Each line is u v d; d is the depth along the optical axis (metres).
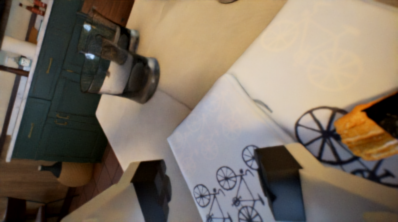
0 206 2.516
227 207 0.163
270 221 0.138
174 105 0.272
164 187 0.082
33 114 1.815
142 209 0.075
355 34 0.123
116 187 0.072
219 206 0.168
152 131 0.302
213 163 0.184
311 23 0.145
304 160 0.060
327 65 0.132
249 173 0.157
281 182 0.060
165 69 0.310
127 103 0.394
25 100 1.731
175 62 0.292
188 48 0.274
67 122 1.978
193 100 0.244
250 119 0.162
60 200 2.855
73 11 1.665
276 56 0.161
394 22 0.110
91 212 0.061
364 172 0.112
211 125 0.196
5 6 1.855
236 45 0.210
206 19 0.257
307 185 0.056
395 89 0.106
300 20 0.152
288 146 0.069
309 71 0.141
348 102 0.122
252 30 0.198
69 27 1.697
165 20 0.342
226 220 0.161
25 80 2.108
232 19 0.222
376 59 0.113
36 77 1.724
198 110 0.210
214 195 0.174
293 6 0.158
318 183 0.052
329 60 0.132
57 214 2.768
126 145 0.360
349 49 0.124
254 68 0.175
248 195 0.154
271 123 0.151
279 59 0.158
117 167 1.989
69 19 1.673
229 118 0.180
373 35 0.116
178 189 0.233
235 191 0.162
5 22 1.896
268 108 0.163
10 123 2.192
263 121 0.154
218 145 0.185
